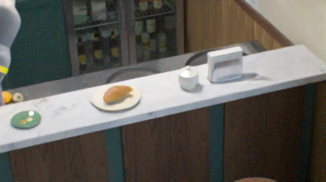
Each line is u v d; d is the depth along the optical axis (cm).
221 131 315.9
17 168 287.5
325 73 301.7
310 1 315.8
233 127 316.1
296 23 332.8
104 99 281.4
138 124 297.4
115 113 279.7
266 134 324.9
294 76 299.5
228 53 293.3
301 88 318.6
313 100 332.4
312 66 306.3
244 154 326.3
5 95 325.7
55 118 278.1
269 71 303.8
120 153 302.6
